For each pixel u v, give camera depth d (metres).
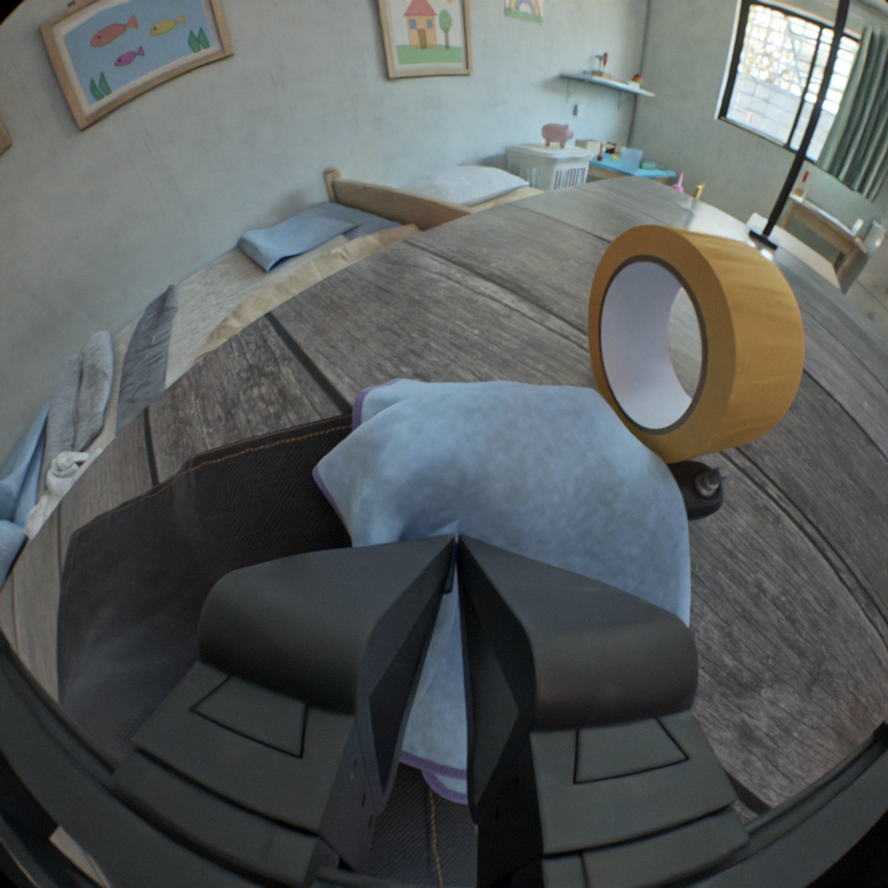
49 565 0.137
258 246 0.721
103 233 0.509
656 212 0.352
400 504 0.094
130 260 0.641
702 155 1.348
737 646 0.105
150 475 0.176
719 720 0.089
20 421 0.535
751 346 0.076
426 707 0.106
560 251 0.275
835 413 0.166
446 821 0.072
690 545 0.135
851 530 0.118
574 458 0.111
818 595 0.106
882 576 0.094
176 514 0.142
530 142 1.324
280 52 0.456
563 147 1.157
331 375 0.206
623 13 0.689
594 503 0.111
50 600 0.121
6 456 0.512
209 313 0.641
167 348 0.588
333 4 0.381
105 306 0.658
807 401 0.173
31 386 0.534
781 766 0.062
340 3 0.388
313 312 0.246
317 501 0.125
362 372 0.204
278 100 0.597
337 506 0.112
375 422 0.103
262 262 0.691
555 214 0.327
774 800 0.051
